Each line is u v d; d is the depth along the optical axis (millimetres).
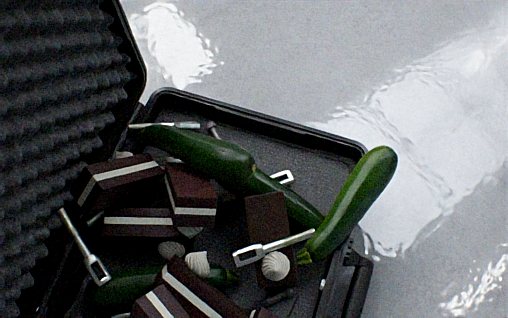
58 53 641
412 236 843
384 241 840
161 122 861
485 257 826
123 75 790
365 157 737
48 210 673
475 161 905
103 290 686
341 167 826
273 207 708
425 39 1027
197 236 774
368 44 1019
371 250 833
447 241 839
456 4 1072
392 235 844
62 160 681
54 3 600
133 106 823
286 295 724
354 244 837
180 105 871
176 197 664
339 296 800
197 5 1062
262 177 756
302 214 745
